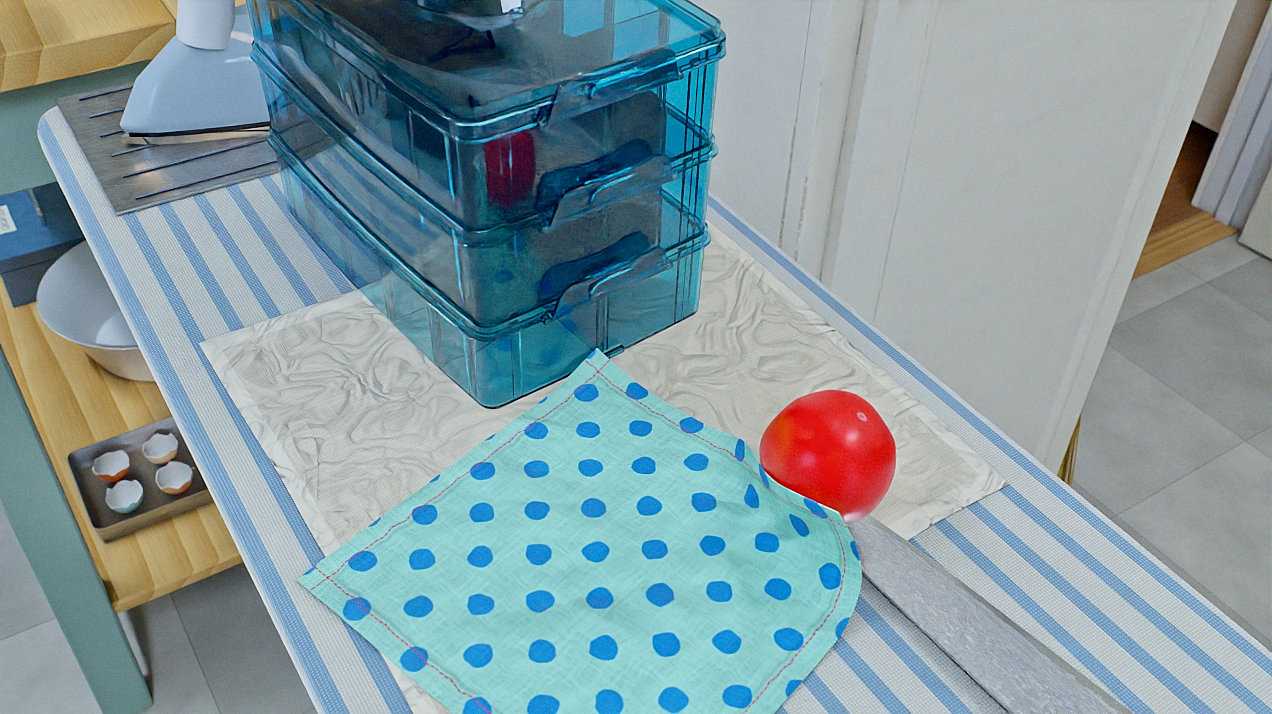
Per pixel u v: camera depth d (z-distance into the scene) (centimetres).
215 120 80.2
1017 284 103.1
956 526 56.8
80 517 142.8
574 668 49.8
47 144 81.2
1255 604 162.1
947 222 91.5
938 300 97.4
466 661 50.0
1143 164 102.5
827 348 66.5
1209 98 239.6
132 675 139.9
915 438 61.2
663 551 54.9
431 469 58.5
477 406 62.1
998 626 52.0
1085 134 95.1
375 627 51.1
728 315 68.5
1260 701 49.9
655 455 59.6
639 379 64.1
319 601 52.3
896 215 87.3
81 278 167.2
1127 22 89.3
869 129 79.2
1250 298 215.1
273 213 75.1
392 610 51.8
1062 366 117.5
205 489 142.8
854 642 51.5
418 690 49.0
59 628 153.2
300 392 62.4
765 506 56.2
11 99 96.1
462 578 53.3
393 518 55.9
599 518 56.3
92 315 168.1
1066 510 57.8
